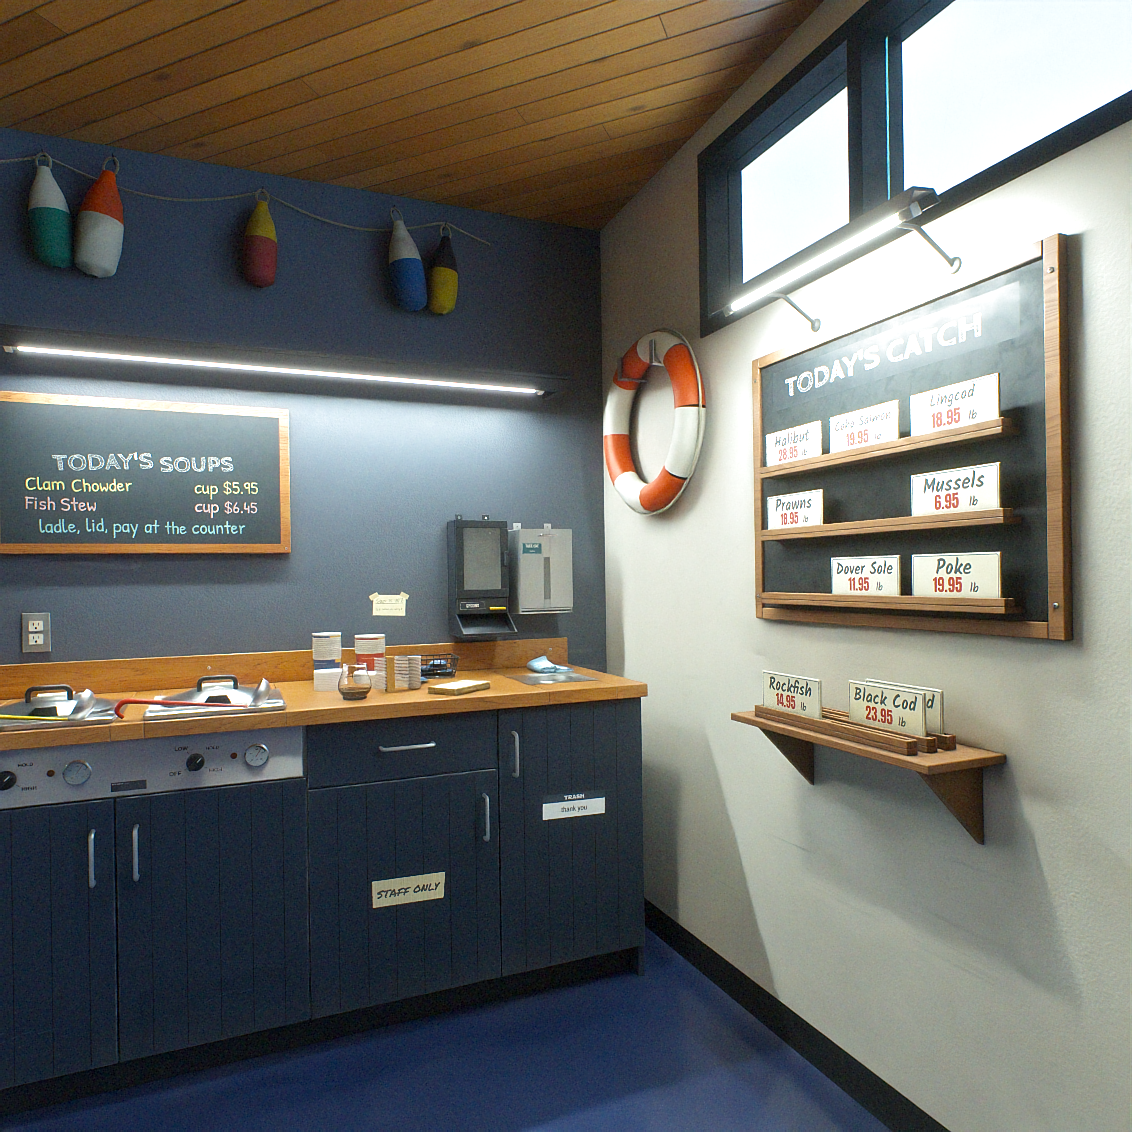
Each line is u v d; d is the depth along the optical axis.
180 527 2.445
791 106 2.083
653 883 2.727
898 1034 1.729
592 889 2.353
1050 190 1.385
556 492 2.964
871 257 1.770
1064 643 1.373
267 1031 2.065
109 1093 1.918
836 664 1.890
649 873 2.752
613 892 2.381
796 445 1.932
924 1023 1.664
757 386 2.117
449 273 2.700
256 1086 1.936
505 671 2.761
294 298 2.601
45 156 2.330
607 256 2.986
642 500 2.564
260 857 1.992
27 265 2.310
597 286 3.035
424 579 2.766
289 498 2.572
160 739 1.907
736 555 2.255
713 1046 2.071
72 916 1.832
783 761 2.076
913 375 1.646
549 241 2.958
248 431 2.524
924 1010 1.663
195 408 2.464
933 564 1.561
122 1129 1.791
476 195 2.749
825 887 1.936
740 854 2.258
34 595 2.313
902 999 1.717
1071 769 1.365
